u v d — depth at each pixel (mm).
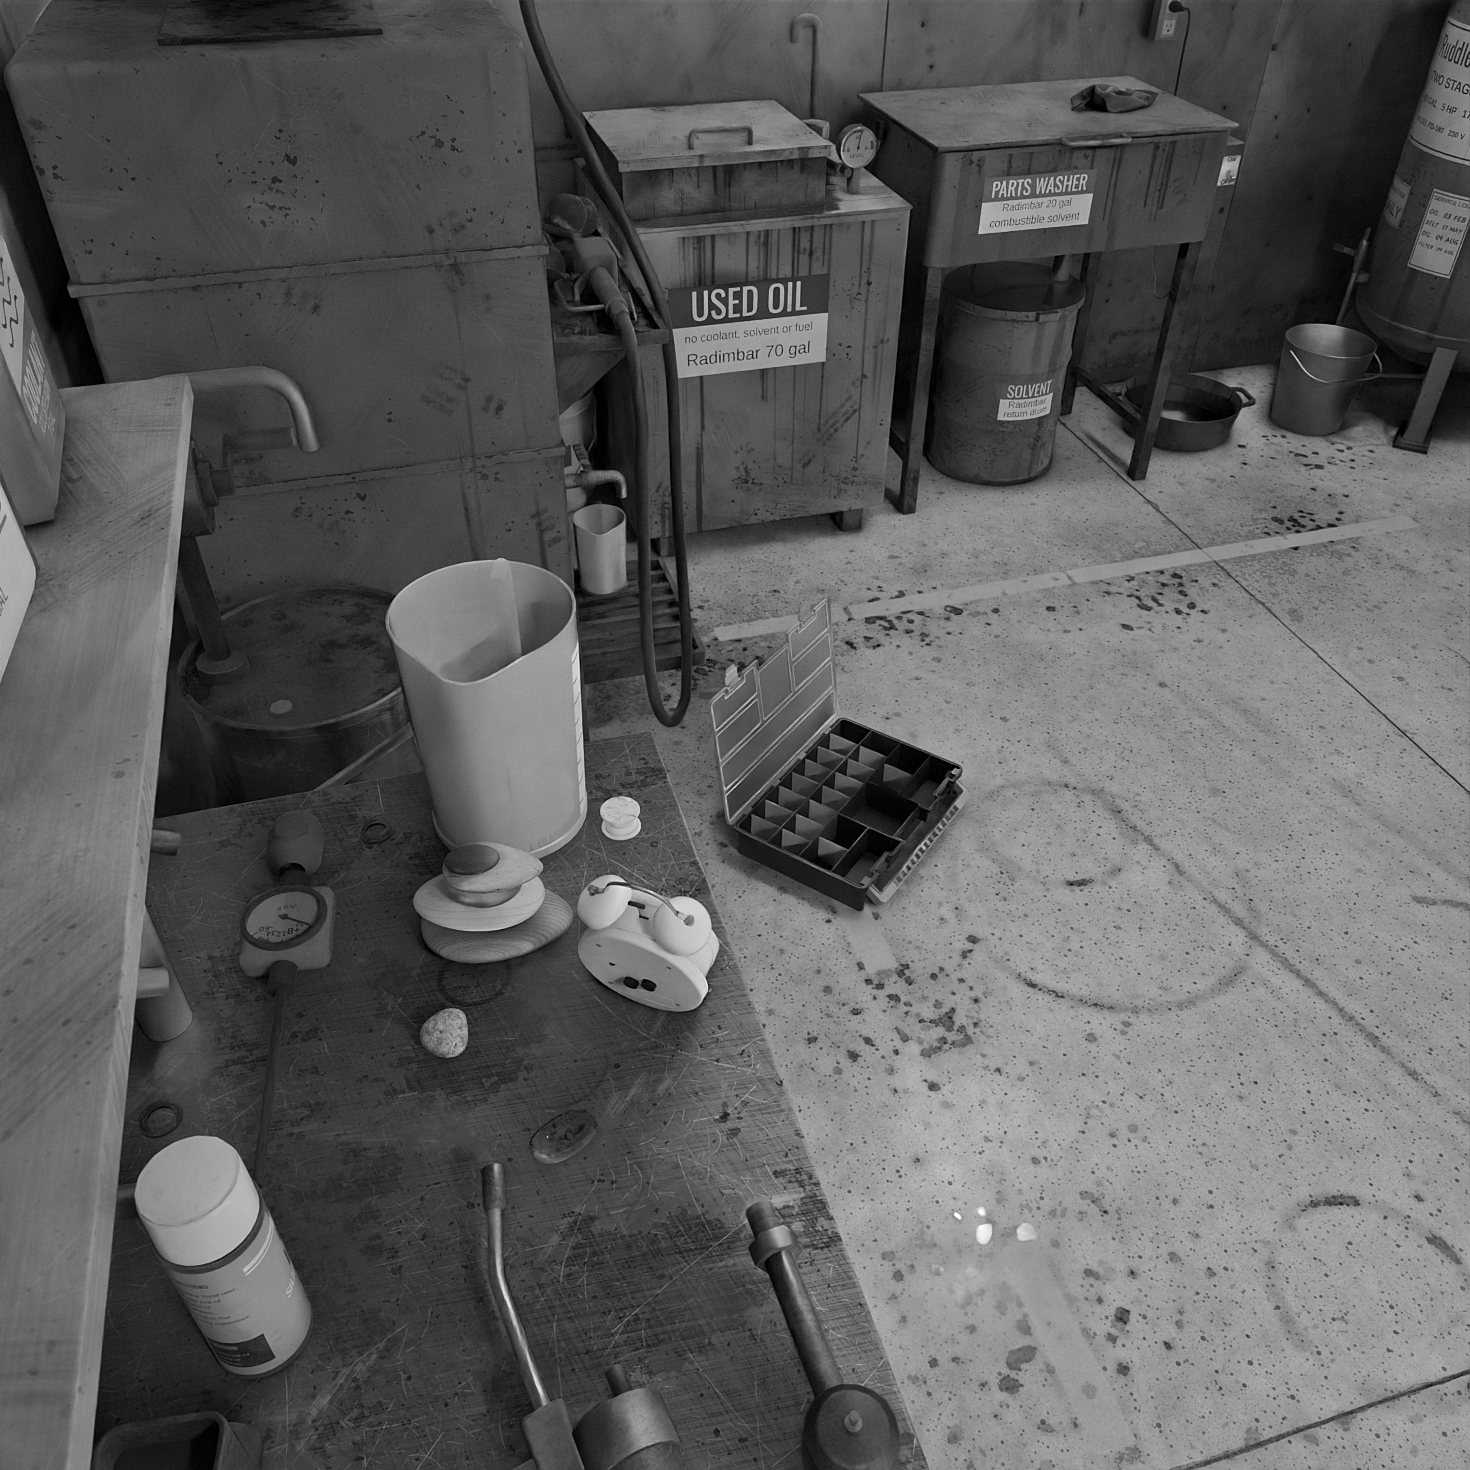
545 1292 897
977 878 2453
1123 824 2574
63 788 627
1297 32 3653
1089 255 3724
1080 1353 1748
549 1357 862
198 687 1807
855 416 3246
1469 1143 2008
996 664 3000
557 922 1141
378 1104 1016
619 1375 815
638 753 1356
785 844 2488
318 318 1779
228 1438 708
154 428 935
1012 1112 2047
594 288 2063
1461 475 3753
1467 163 3471
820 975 2264
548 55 1839
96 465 890
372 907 1181
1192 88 3668
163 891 1195
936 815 2592
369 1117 1007
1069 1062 2123
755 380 3101
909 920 2368
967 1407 1692
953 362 3531
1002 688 2927
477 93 1658
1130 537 3461
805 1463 768
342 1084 1030
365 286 1770
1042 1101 2063
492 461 1985
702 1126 1002
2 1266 436
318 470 1917
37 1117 482
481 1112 1011
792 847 2480
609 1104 1017
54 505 834
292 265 1724
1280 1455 1648
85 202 1608
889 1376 854
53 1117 482
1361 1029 2180
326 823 1269
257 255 1705
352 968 1124
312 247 1718
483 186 1732
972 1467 1635
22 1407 400
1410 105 3904
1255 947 2322
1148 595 3236
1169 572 3323
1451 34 3443
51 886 575
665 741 2770
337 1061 1048
